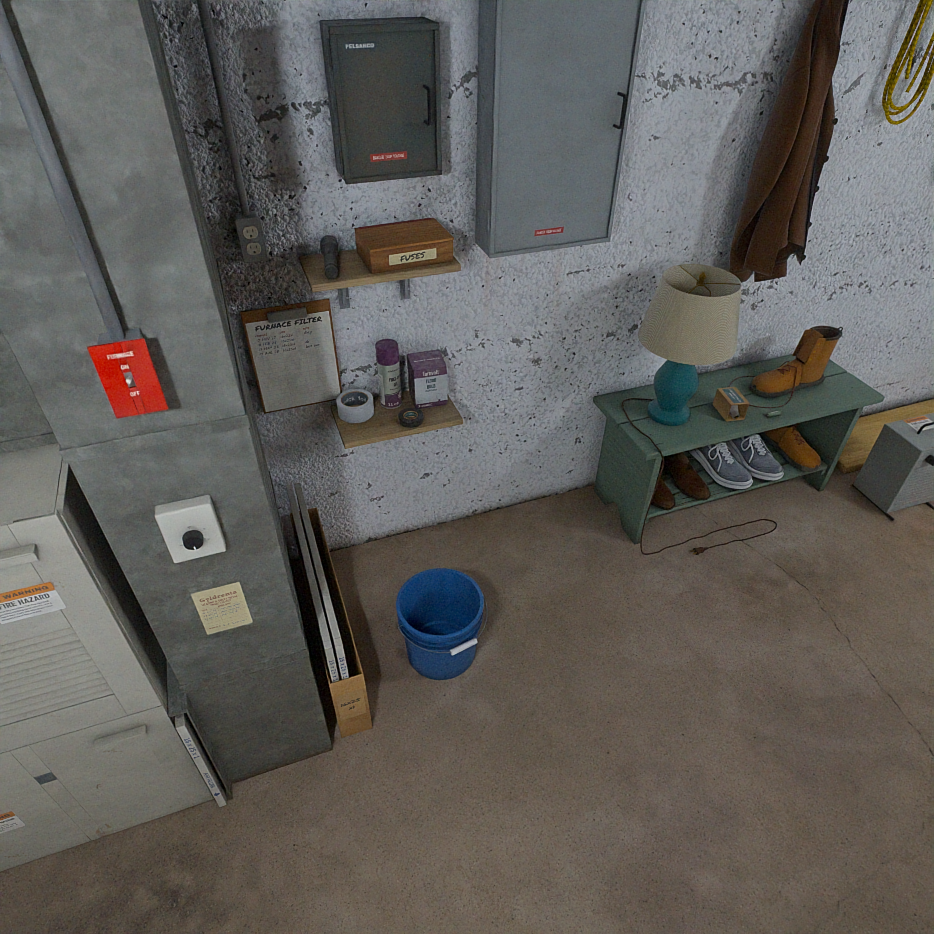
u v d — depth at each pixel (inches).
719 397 88.17
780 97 70.95
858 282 97.09
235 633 54.36
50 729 51.39
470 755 70.70
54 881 61.18
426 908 59.90
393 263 62.55
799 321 97.41
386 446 84.41
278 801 66.85
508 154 62.48
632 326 86.67
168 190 32.88
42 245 32.43
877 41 73.77
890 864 63.13
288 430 77.77
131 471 41.80
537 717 74.10
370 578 89.02
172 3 50.42
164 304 36.20
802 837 64.87
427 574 77.88
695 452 100.58
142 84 29.91
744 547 94.16
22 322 34.25
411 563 91.13
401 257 62.49
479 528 96.38
